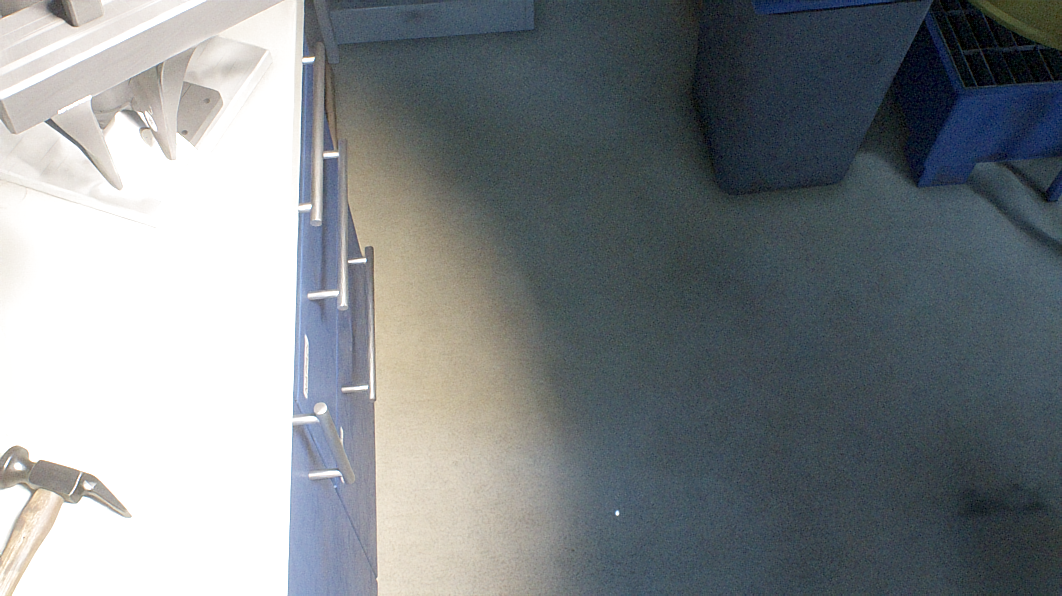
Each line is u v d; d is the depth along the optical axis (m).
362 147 2.107
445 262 1.955
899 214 2.006
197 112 0.928
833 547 1.656
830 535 1.667
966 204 2.018
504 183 2.054
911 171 2.054
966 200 2.023
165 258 0.876
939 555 1.648
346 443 1.330
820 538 1.664
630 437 1.761
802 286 1.920
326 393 1.205
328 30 2.152
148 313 0.847
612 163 2.079
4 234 0.890
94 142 0.494
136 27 0.381
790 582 1.627
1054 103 1.825
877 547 1.656
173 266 0.871
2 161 0.912
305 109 1.235
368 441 1.560
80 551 0.741
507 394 1.806
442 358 1.845
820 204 2.021
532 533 1.673
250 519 0.753
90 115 0.475
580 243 1.976
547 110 2.156
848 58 1.714
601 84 2.194
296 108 0.986
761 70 1.714
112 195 0.891
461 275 1.939
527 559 1.650
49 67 0.367
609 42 2.260
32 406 0.803
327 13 2.113
